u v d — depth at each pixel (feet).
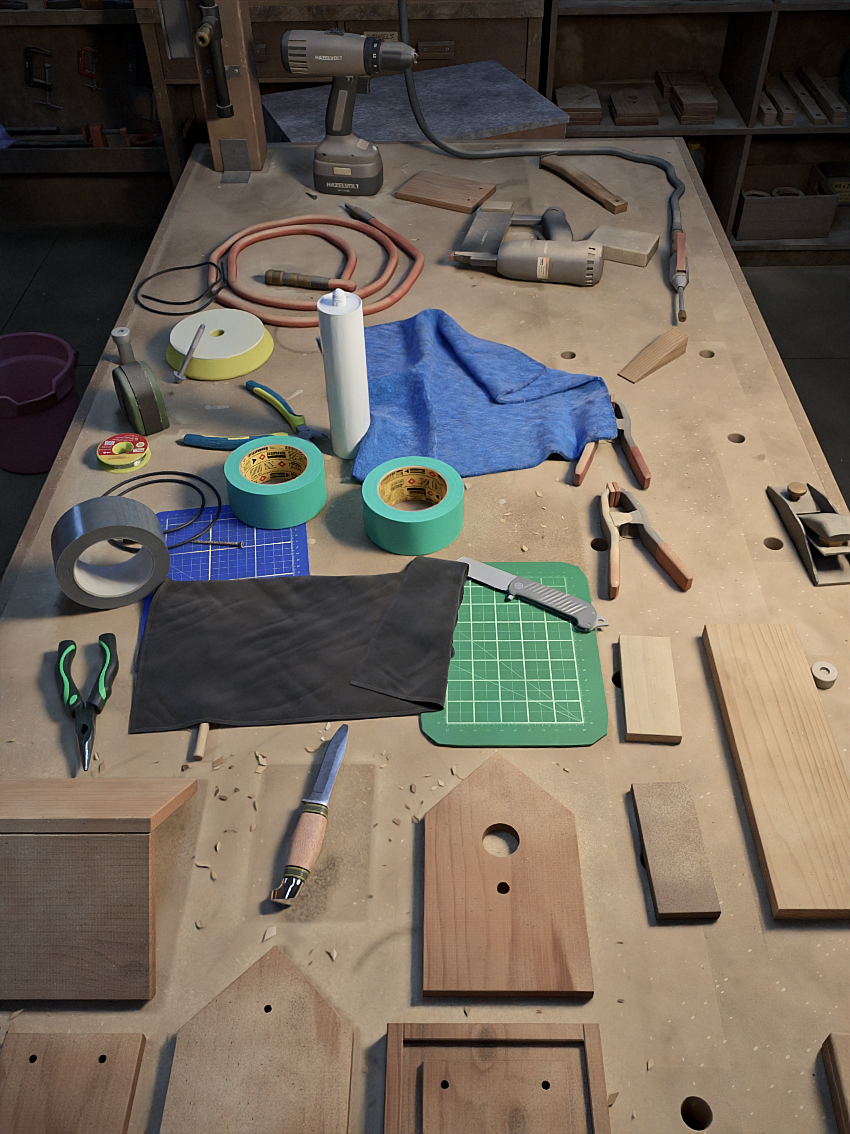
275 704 3.078
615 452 3.961
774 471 3.859
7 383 8.604
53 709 3.088
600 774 2.884
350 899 2.620
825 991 2.429
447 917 2.536
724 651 3.129
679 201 5.574
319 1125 2.197
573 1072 2.266
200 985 2.465
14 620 3.361
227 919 2.586
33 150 10.287
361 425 3.858
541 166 5.908
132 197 11.608
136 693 3.116
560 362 4.431
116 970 2.413
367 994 2.442
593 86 10.453
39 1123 2.211
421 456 3.888
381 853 2.713
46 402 7.917
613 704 3.064
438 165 5.983
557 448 3.873
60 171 10.439
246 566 3.515
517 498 3.770
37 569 3.537
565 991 2.400
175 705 3.080
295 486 3.566
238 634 3.275
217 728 3.025
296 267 5.102
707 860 2.638
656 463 3.907
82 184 11.504
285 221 5.387
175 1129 2.197
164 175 11.419
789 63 10.476
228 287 4.965
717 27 10.236
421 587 3.396
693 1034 2.362
